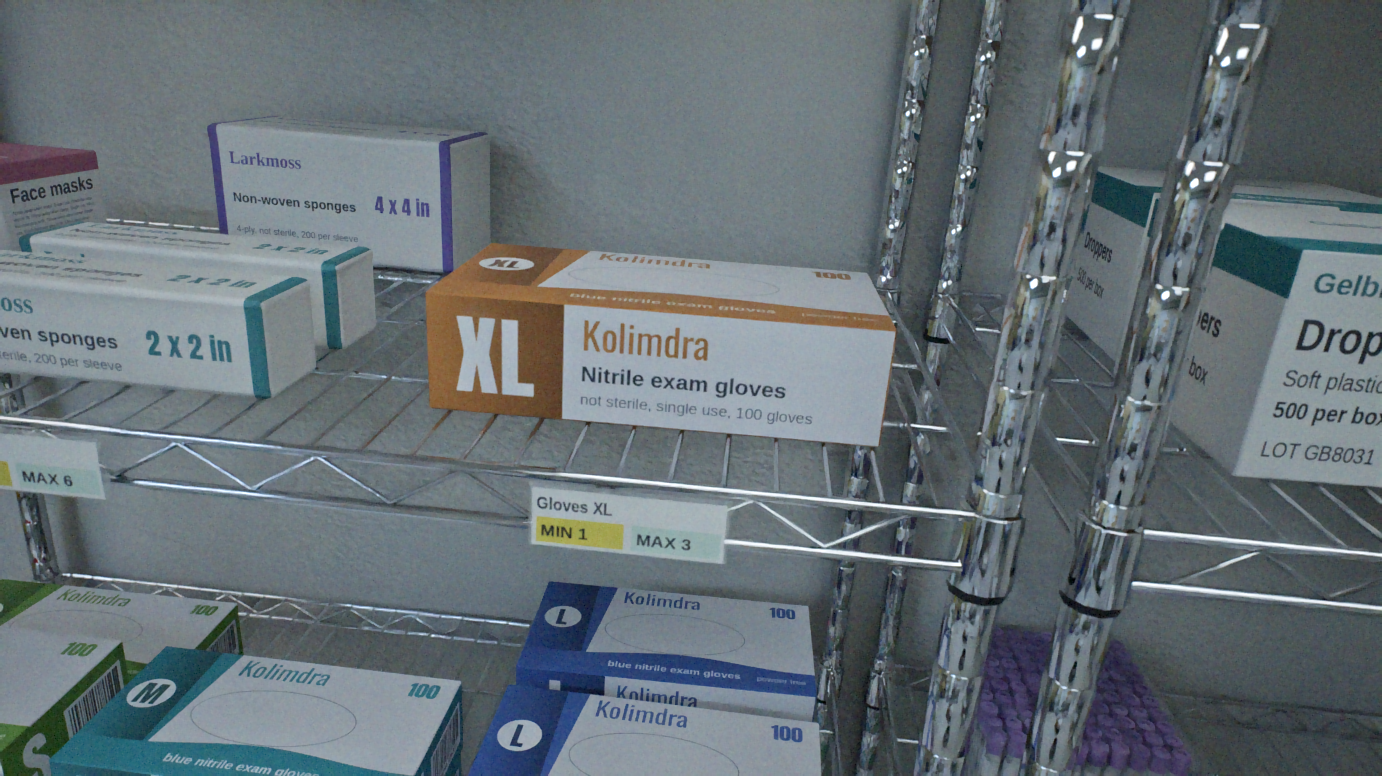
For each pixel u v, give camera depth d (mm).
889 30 778
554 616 787
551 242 868
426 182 727
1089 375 866
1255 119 776
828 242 845
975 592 421
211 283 481
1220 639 951
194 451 440
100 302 466
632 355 466
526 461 951
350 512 991
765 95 805
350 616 1039
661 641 764
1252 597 415
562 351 468
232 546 1020
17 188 632
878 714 967
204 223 892
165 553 1032
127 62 845
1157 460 400
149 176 881
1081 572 419
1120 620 953
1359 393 450
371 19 812
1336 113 769
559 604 804
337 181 734
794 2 777
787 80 799
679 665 736
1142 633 956
